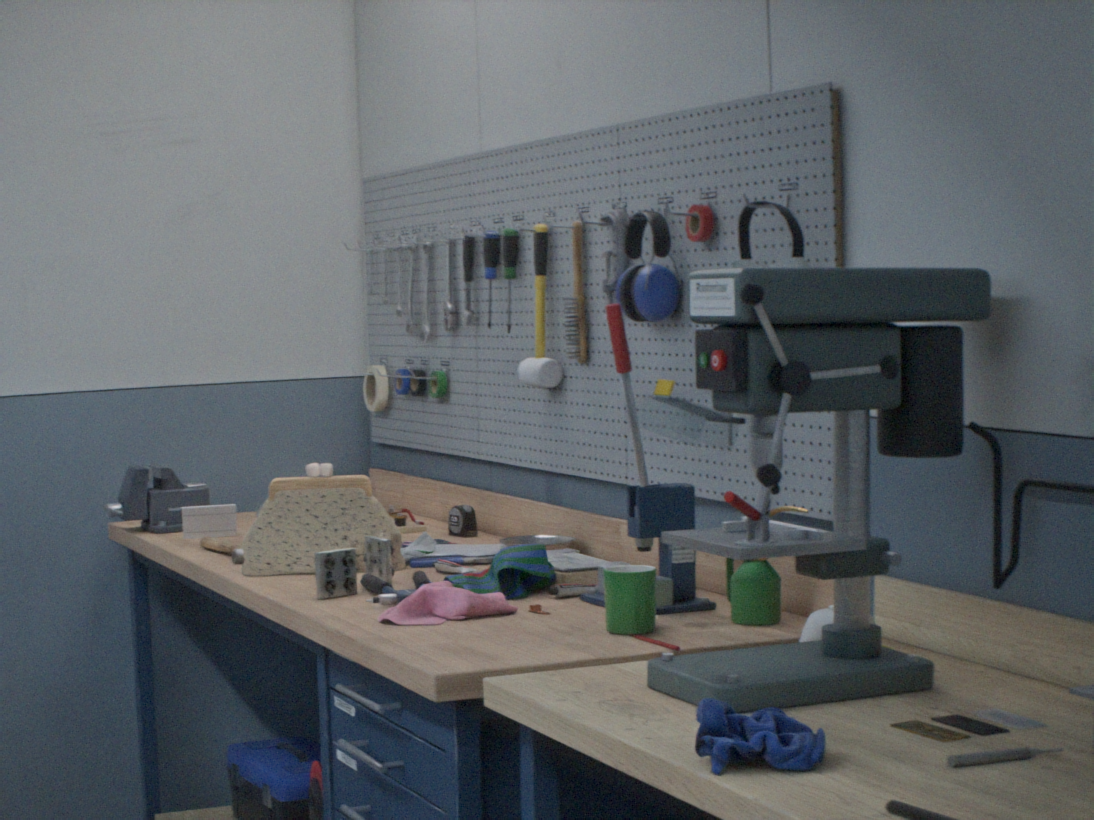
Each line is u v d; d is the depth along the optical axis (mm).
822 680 2324
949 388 2384
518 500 3984
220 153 4664
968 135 2456
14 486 4630
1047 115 2293
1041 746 2062
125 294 4644
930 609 2631
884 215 2668
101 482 4698
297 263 4772
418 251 4382
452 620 3047
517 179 3818
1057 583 2384
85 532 4705
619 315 2978
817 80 2789
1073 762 1984
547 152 3671
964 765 1991
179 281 4682
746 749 2002
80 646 4745
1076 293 2286
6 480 4621
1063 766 1970
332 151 4755
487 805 2746
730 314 2278
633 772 2169
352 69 4737
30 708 4728
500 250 3936
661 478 3363
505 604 3071
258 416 4801
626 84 3378
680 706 2351
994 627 2492
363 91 4700
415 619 3050
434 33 4219
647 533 3042
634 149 3328
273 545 3624
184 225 4664
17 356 4583
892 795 1892
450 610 3045
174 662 4830
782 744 2058
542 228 3674
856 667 2370
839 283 2288
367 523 3622
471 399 4165
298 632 3206
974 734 2134
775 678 2322
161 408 4718
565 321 3586
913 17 2536
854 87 2698
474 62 4022
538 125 3752
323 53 4707
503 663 2673
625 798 2818
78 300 4609
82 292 4609
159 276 4664
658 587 3030
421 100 4336
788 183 2860
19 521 4647
